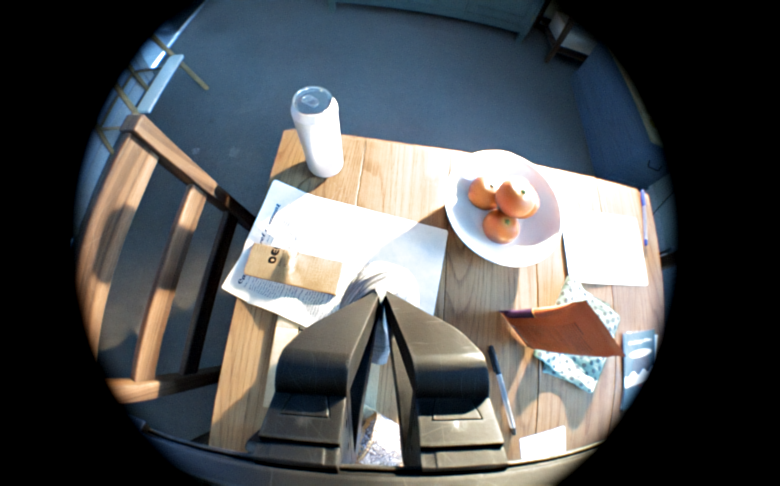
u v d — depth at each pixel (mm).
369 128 1446
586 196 515
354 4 1819
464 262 457
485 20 1670
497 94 1591
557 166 1447
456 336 80
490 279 450
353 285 328
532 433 375
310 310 413
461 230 445
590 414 385
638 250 484
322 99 358
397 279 180
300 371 66
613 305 447
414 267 447
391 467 53
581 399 393
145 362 375
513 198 394
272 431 56
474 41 1751
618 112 1264
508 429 377
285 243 447
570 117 1581
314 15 1753
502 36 1800
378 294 131
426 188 497
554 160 1459
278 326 404
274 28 1691
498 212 433
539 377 403
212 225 1228
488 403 63
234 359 389
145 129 330
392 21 1767
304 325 406
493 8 1579
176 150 395
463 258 459
